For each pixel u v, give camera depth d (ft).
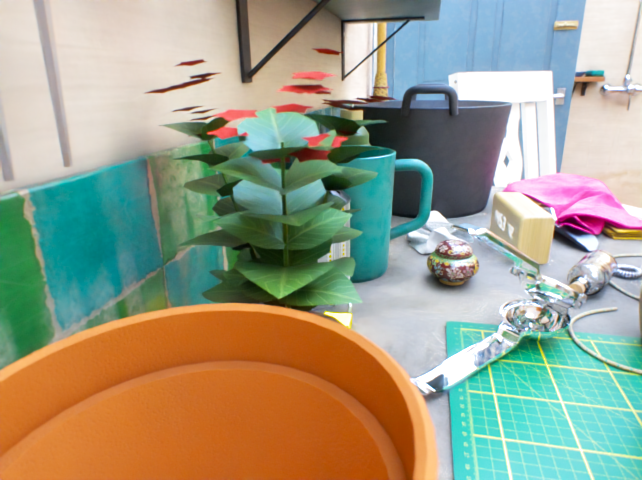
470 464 0.986
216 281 1.373
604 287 1.824
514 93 5.768
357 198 1.769
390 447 0.552
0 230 0.664
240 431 0.727
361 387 0.616
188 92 1.213
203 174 1.257
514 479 0.948
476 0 6.763
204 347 0.717
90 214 0.841
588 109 8.576
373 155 2.035
